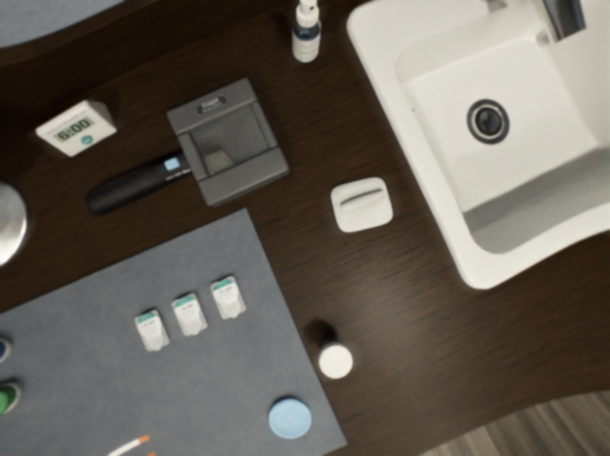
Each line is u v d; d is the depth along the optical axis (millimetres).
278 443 395
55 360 403
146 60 433
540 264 417
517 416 1140
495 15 450
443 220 413
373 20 436
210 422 397
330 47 441
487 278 408
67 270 416
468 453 1129
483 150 562
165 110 434
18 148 430
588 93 543
